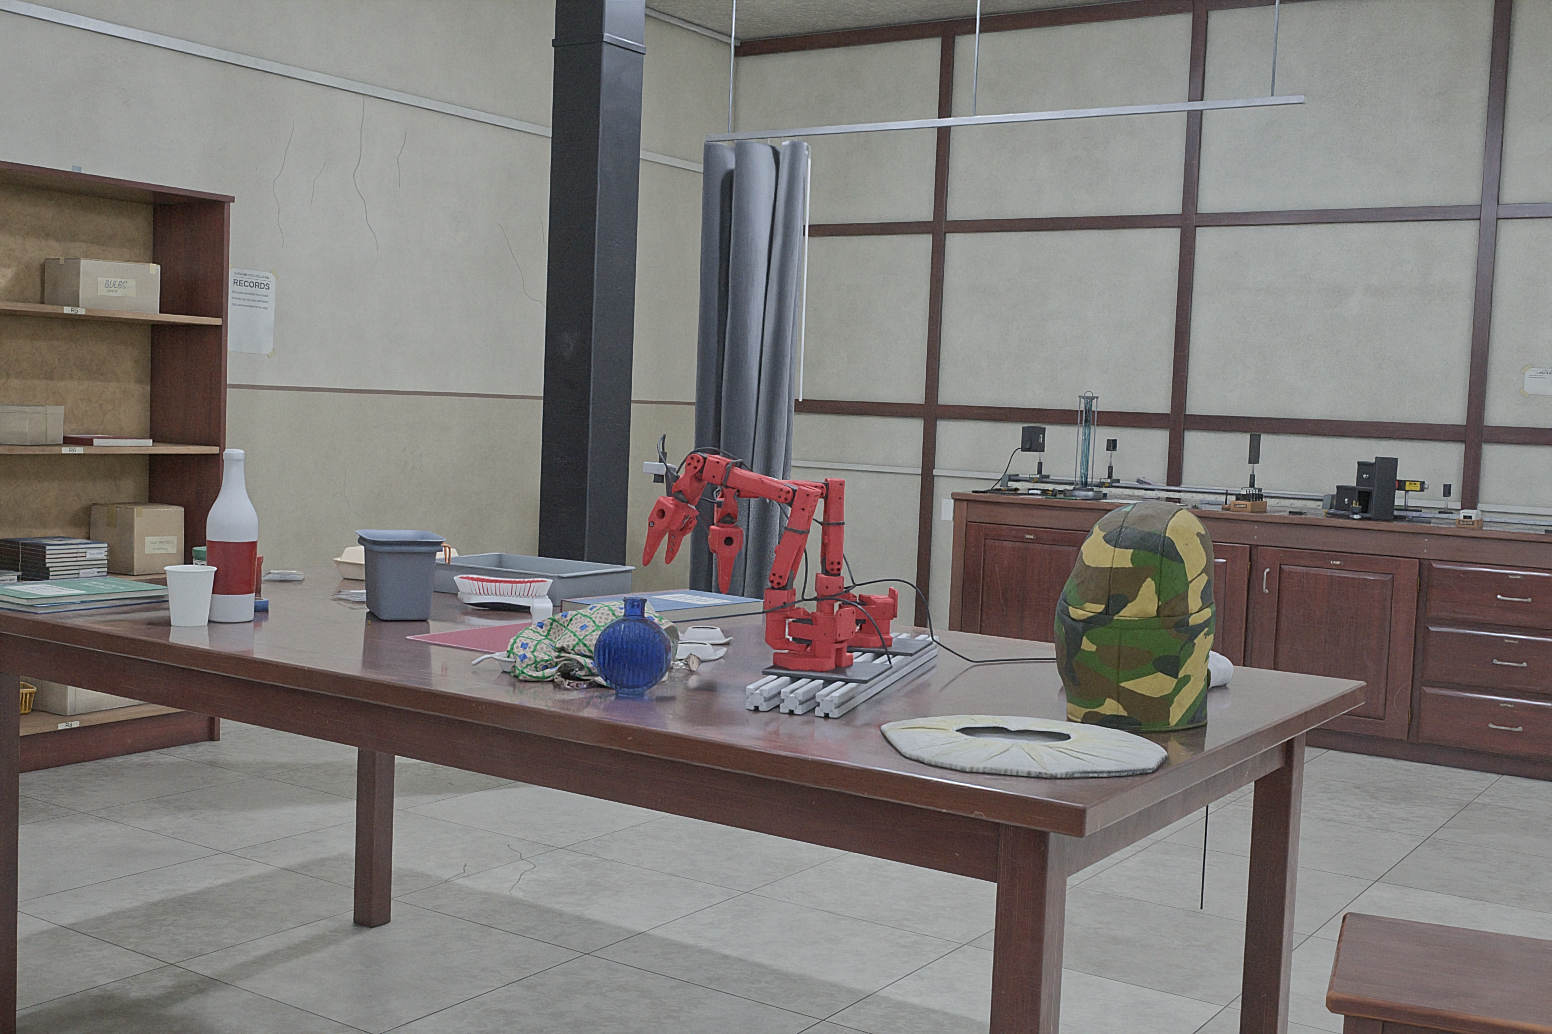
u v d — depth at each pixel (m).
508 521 7.232
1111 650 2.108
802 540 2.317
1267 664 6.264
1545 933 4.026
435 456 6.843
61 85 5.354
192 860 4.171
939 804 1.797
